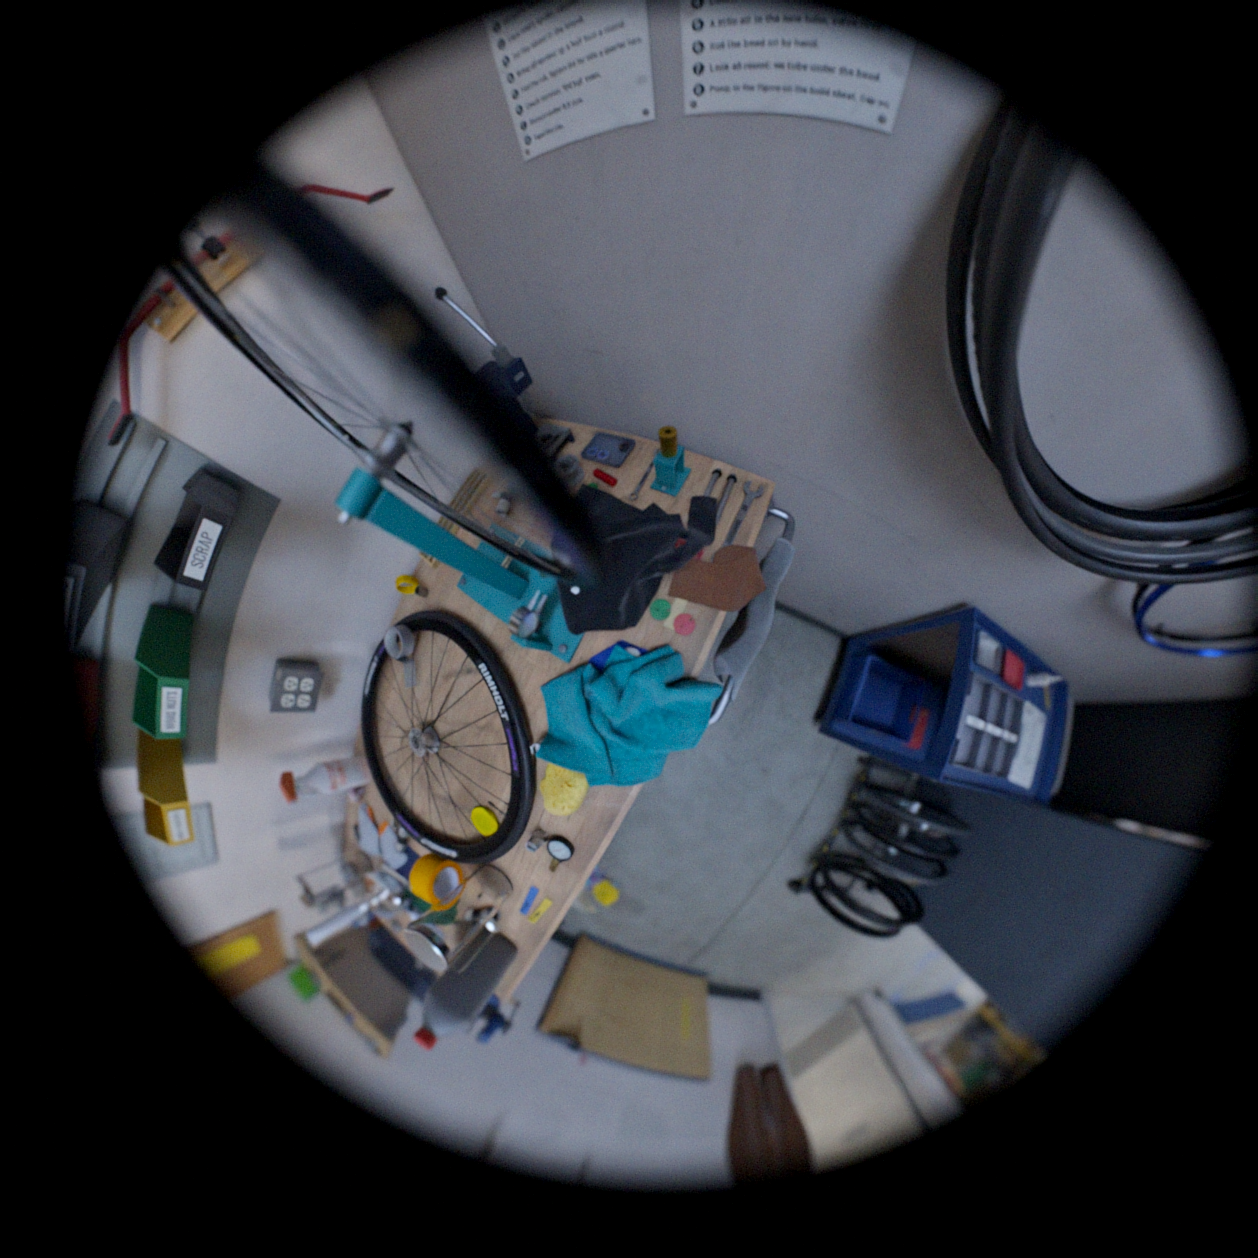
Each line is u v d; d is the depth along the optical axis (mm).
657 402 519
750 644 458
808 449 458
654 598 485
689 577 475
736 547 498
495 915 280
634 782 379
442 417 52
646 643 464
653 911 896
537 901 310
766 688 1256
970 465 261
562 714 423
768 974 643
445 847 316
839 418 360
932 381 208
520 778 369
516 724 397
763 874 943
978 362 119
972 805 570
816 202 92
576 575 264
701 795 1120
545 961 579
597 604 473
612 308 324
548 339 420
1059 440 115
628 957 748
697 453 628
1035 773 314
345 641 383
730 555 491
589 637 471
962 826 481
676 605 479
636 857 1022
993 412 116
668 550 476
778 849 987
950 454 275
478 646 438
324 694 328
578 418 667
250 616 153
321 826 247
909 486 384
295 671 237
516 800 356
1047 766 295
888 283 138
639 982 583
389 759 401
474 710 439
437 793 383
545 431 571
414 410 373
